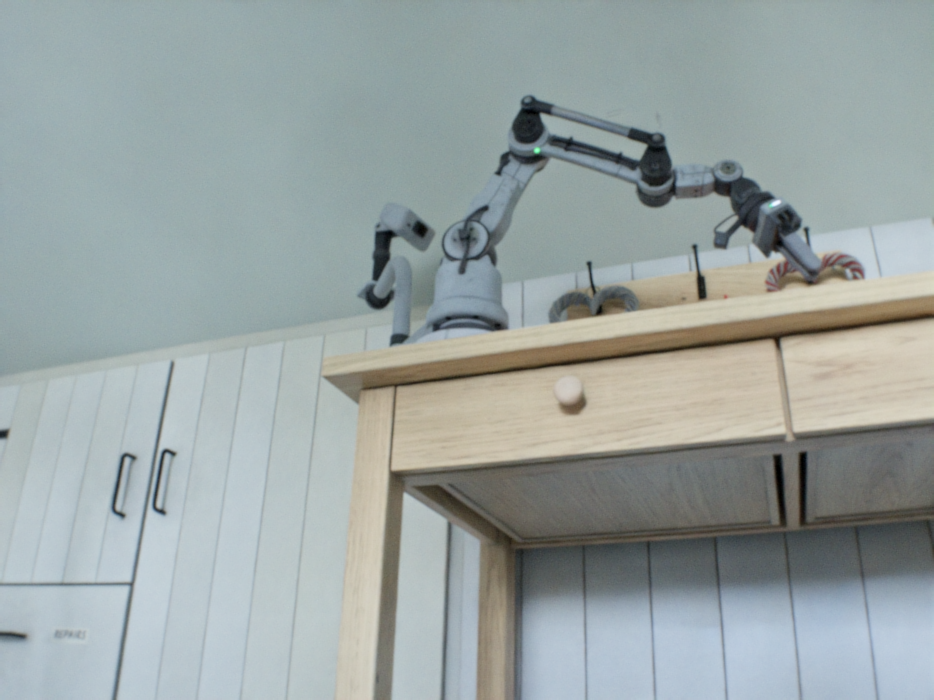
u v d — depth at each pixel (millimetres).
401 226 1442
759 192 1090
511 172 1212
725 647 1222
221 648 1513
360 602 902
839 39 1254
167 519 1680
